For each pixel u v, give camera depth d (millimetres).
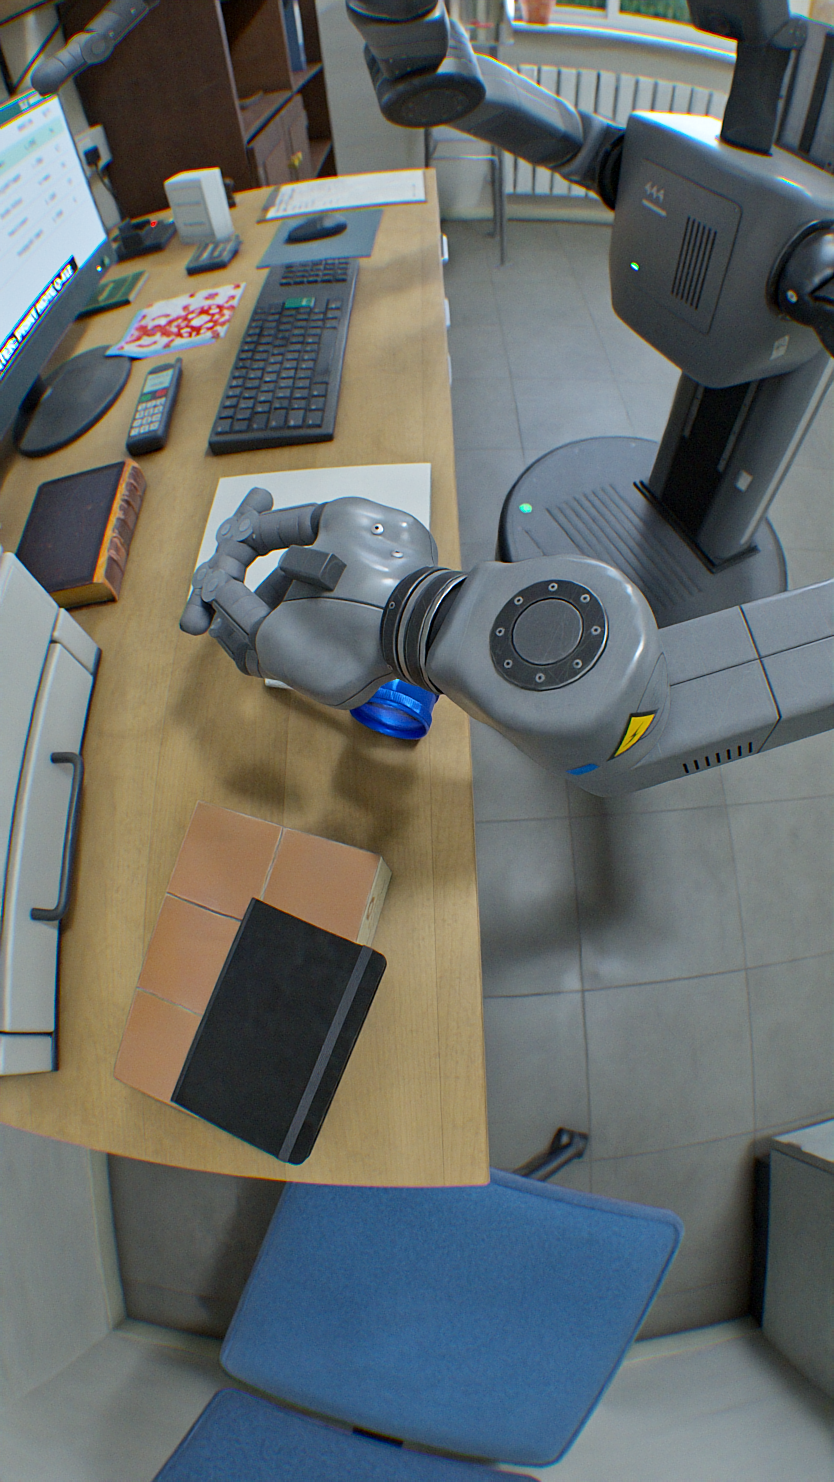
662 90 1515
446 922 425
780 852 1161
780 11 241
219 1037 326
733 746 292
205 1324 795
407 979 410
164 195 986
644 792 1222
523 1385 453
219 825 393
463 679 254
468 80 362
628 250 623
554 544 1138
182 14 575
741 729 275
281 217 882
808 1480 272
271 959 345
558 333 1830
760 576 1109
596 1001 1068
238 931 352
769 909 1118
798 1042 1008
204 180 740
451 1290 517
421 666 287
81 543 523
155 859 445
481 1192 568
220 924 368
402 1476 345
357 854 384
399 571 300
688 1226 878
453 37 336
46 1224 697
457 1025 397
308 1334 484
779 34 274
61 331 614
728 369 618
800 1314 602
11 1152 684
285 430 596
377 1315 498
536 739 241
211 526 544
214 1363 699
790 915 1110
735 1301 793
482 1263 531
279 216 884
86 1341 640
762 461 867
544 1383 453
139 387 678
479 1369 467
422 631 280
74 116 707
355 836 450
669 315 632
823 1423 382
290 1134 304
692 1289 817
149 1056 333
